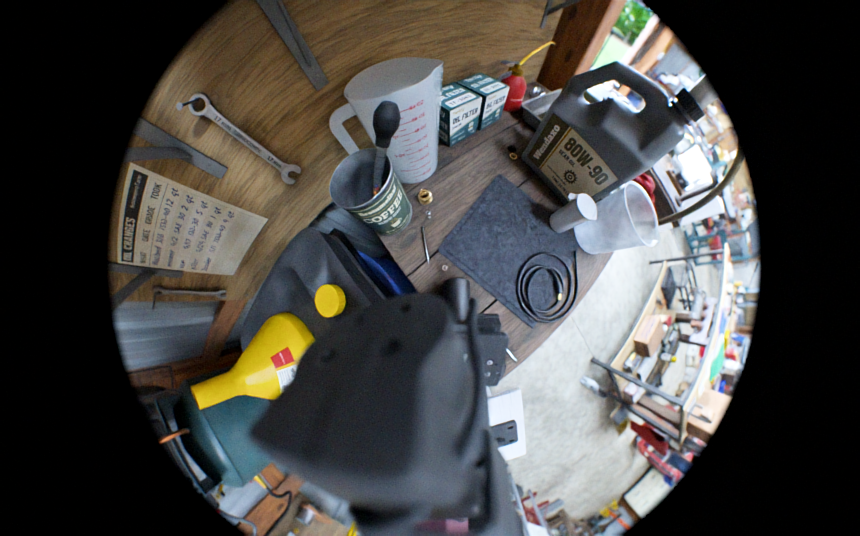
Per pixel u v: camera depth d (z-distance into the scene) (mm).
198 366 241
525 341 268
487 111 284
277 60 73
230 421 141
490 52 218
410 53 169
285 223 301
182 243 103
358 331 51
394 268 476
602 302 999
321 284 222
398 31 124
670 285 684
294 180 231
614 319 960
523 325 273
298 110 152
